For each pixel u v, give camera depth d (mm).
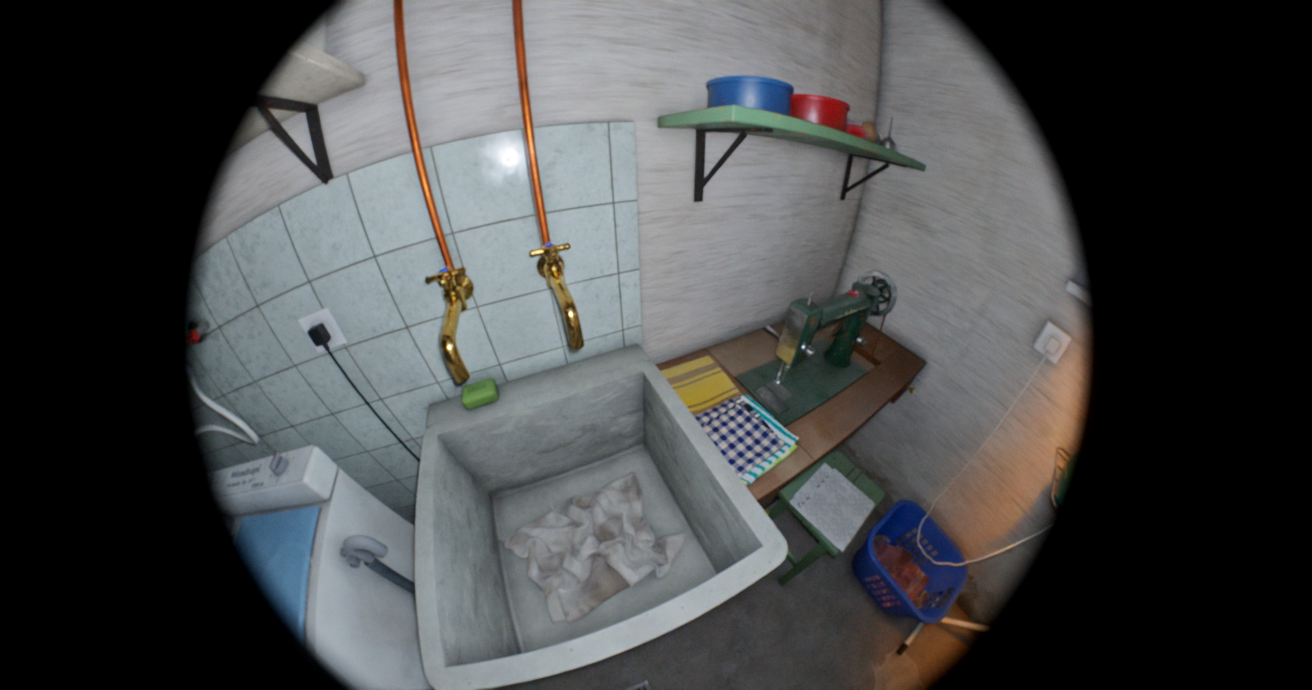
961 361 629
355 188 313
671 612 281
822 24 425
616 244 572
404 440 594
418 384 541
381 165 317
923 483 788
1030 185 305
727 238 689
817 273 934
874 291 622
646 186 537
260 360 327
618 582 511
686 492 578
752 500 400
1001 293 472
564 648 243
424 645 212
